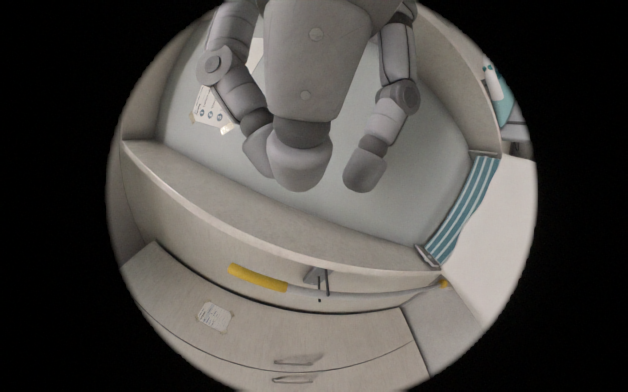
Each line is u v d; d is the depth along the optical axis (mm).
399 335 370
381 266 160
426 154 192
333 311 496
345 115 166
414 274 180
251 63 115
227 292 363
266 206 180
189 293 234
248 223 127
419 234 277
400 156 193
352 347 304
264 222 145
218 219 105
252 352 173
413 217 249
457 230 173
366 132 59
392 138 53
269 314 373
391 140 54
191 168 146
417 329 394
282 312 410
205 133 154
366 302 471
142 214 214
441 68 77
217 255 286
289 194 210
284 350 232
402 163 199
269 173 52
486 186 123
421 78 128
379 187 214
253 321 305
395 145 186
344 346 307
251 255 281
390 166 200
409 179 211
